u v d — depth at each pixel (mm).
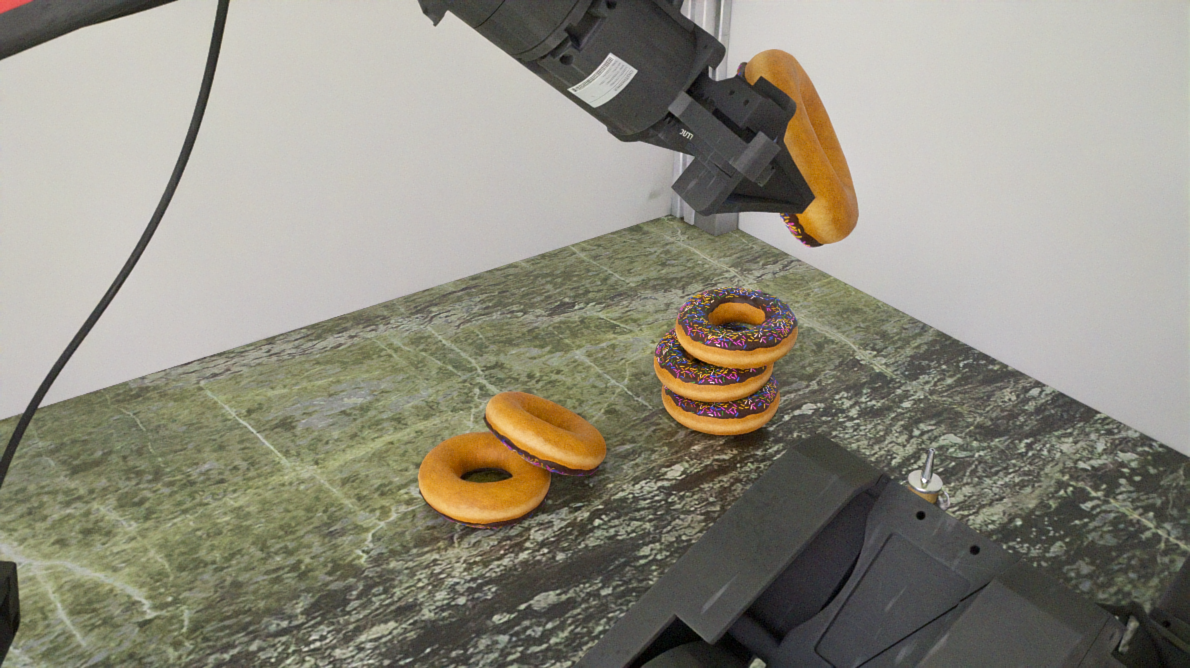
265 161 1053
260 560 853
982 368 1100
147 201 1003
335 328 1151
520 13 444
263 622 799
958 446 989
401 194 1156
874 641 281
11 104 905
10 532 878
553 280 1246
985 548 273
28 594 820
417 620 802
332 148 1089
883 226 1181
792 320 979
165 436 988
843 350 1125
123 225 999
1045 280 1043
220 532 880
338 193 1113
